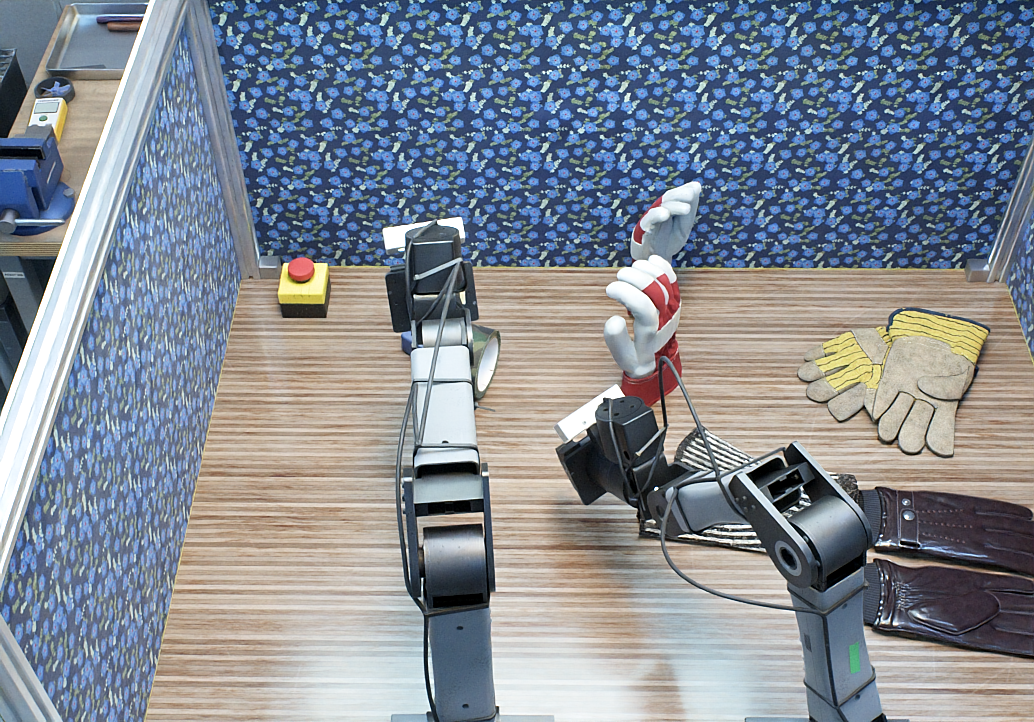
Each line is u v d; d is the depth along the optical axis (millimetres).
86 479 1340
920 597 1630
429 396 1224
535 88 1805
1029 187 1887
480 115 1841
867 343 1921
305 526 1735
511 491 1771
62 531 1272
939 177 1913
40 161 2119
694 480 1330
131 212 1486
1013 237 1968
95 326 1365
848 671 1306
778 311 1995
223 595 1664
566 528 1729
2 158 2067
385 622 1636
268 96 1822
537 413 1863
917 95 1804
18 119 2352
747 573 1680
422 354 1314
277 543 1717
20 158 2066
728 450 1796
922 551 1679
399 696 1568
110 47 2494
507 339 1960
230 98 1825
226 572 1687
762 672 1585
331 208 1976
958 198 1942
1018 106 1815
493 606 1650
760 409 1864
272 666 1596
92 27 2540
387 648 1611
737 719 1544
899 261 2041
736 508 1280
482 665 1288
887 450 1813
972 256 2030
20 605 1169
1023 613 1626
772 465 1321
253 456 1815
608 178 1924
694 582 1271
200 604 1656
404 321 1521
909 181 1919
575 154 1891
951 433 1817
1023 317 1958
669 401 1876
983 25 1719
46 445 1150
